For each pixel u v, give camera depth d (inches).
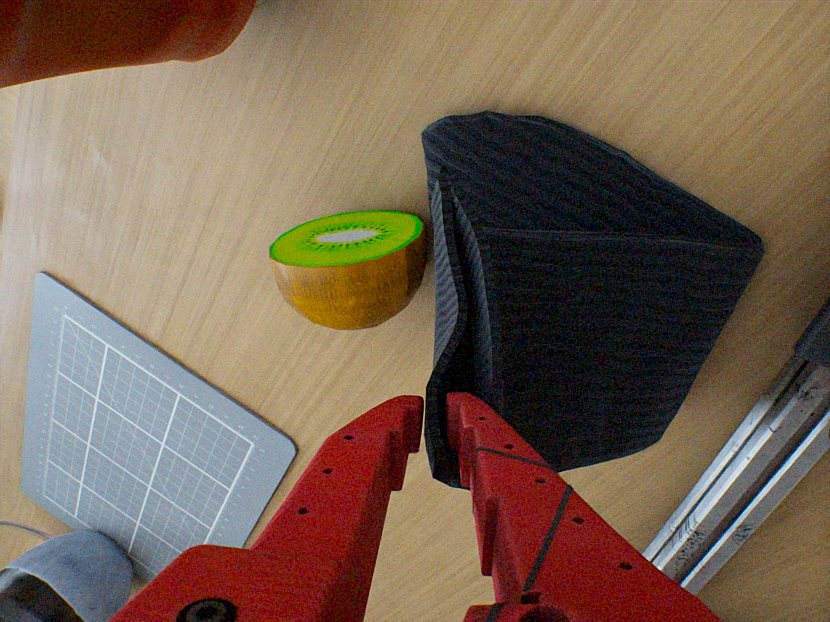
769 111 6.60
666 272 7.15
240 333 11.20
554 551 2.97
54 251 11.94
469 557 12.02
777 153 6.77
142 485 14.90
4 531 19.76
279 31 8.13
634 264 7.17
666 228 7.37
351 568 2.95
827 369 6.96
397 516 12.17
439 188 5.11
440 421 5.29
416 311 9.57
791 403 7.34
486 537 3.55
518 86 7.41
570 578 2.76
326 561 2.42
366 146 8.51
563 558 2.92
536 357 6.70
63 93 9.93
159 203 10.36
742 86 6.58
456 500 11.35
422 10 7.37
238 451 12.82
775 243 7.24
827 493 8.60
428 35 7.49
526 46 7.16
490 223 7.63
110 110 9.76
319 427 11.69
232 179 9.58
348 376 10.77
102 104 9.76
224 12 5.93
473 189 7.56
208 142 9.40
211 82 8.87
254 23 8.19
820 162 6.66
